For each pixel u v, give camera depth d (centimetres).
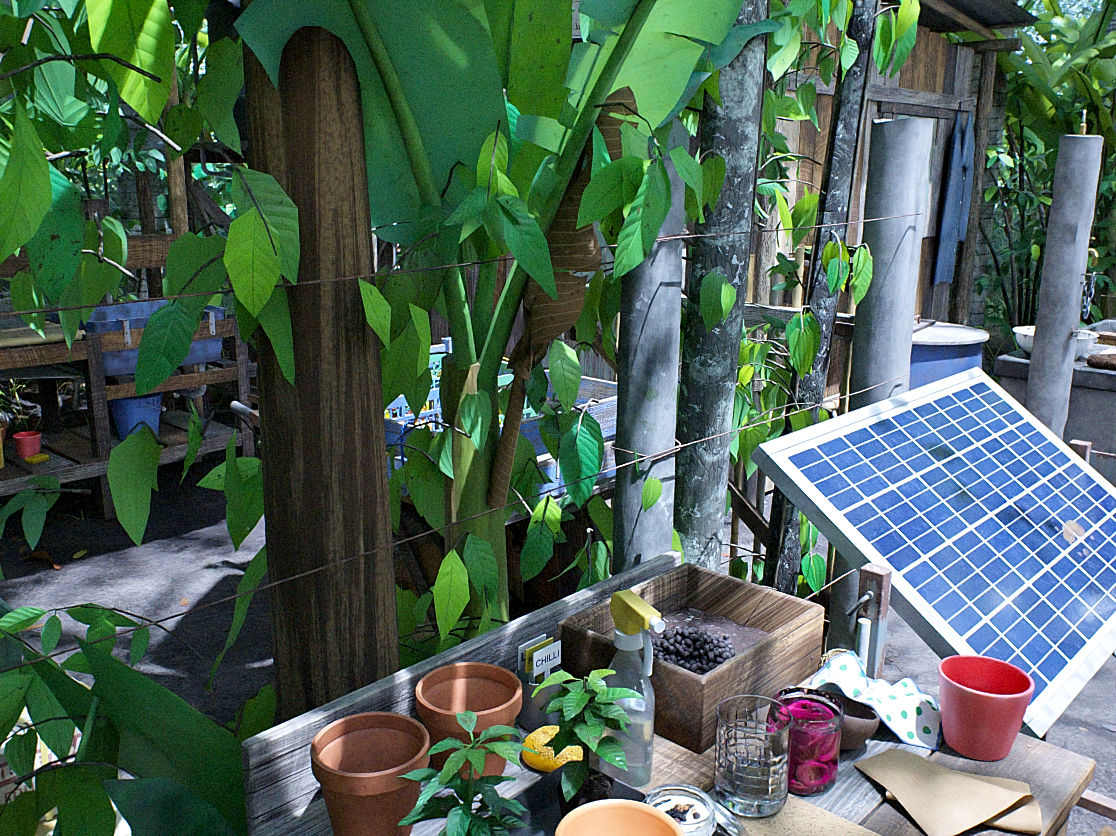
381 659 145.5
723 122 194.9
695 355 207.5
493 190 141.0
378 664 145.3
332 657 141.0
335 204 127.5
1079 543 195.5
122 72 115.8
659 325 181.9
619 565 195.3
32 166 88.1
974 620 159.8
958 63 540.8
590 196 135.5
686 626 141.2
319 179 125.8
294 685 143.8
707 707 121.8
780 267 264.6
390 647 147.4
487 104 136.4
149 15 115.0
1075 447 227.6
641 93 150.2
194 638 322.7
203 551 395.6
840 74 236.9
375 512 140.3
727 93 193.5
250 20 114.2
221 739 116.2
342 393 133.1
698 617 152.5
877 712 124.7
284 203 116.1
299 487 135.2
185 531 417.1
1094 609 179.4
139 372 115.3
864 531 164.4
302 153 124.2
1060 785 117.1
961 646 152.5
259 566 170.6
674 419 190.2
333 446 134.2
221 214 554.5
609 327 217.7
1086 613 177.1
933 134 527.8
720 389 208.5
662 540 193.3
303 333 129.9
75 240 120.1
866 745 125.0
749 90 193.4
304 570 138.2
